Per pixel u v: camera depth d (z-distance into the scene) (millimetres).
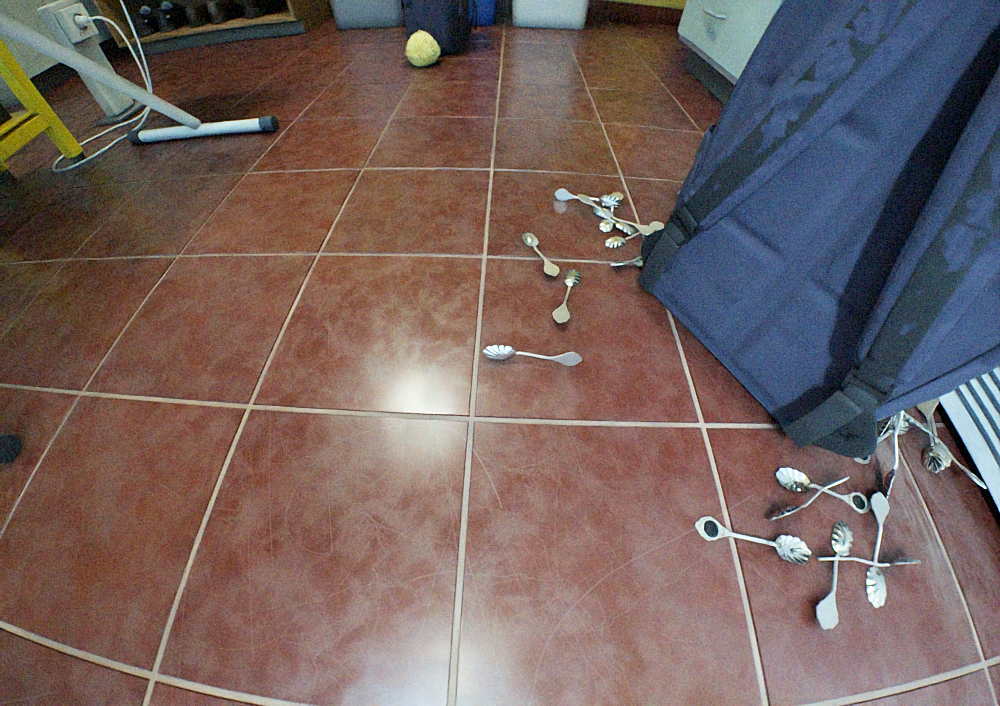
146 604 257
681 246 387
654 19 1518
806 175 246
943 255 166
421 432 356
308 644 251
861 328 253
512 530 305
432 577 283
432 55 991
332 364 400
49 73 1190
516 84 922
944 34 142
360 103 842
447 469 335
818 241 260
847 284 250
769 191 277
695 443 351
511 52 1115
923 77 161
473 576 284
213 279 479
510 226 546
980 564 269
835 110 188
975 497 308
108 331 424
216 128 739
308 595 271
